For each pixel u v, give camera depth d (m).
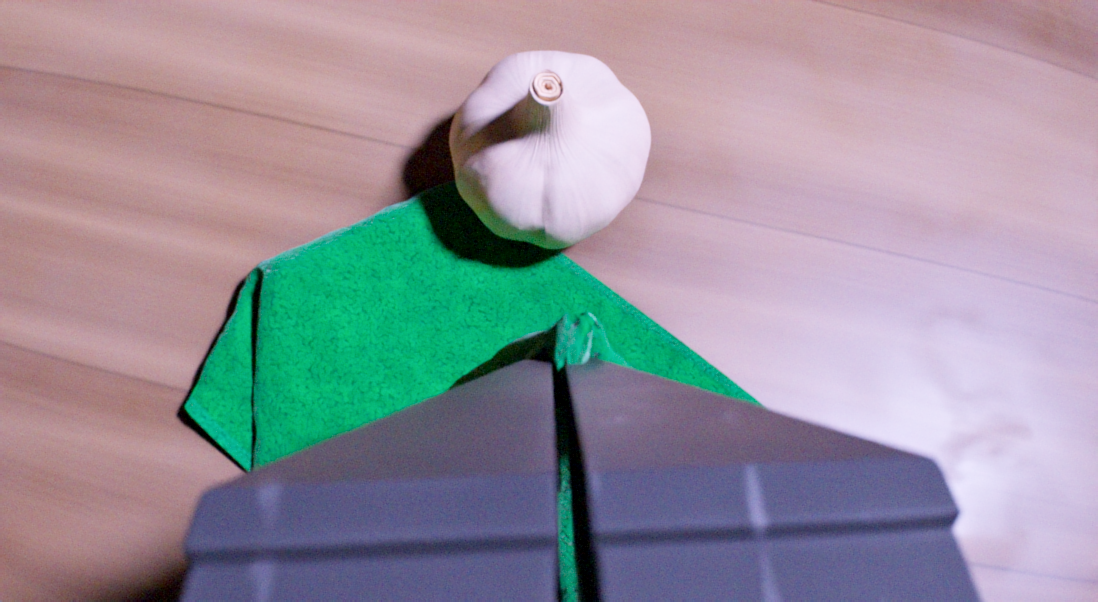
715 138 0.280
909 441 0.251
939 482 0.059
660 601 0.055
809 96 0.287
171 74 0.275
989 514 0.245
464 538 0.056
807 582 0.055
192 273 0.254
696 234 0.268
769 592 0.055
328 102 0.275
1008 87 0.293
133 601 0.224
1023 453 0.252
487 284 0.255
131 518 0.231
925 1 0.303
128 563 0.227
